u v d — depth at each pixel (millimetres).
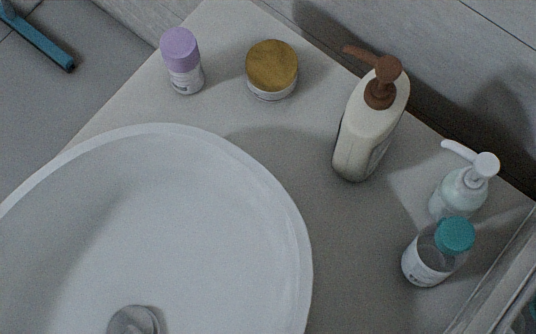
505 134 959
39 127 1730
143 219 804
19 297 773
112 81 1765
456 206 738
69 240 793
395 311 787
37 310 775
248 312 768
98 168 754
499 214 820
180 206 806
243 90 876
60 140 1719
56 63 1773
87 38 1805
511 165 1016
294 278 707
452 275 799
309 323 785
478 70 881
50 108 1746
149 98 876
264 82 826
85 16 1825
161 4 1489
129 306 777
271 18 907
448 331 774
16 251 751
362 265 805
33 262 777
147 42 1791
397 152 846
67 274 787
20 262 764
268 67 833
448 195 739
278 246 755
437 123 1068
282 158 847
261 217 766
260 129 860
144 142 738
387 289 795
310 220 822
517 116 903
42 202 736
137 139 730
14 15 1770
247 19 908
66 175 731
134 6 1627
